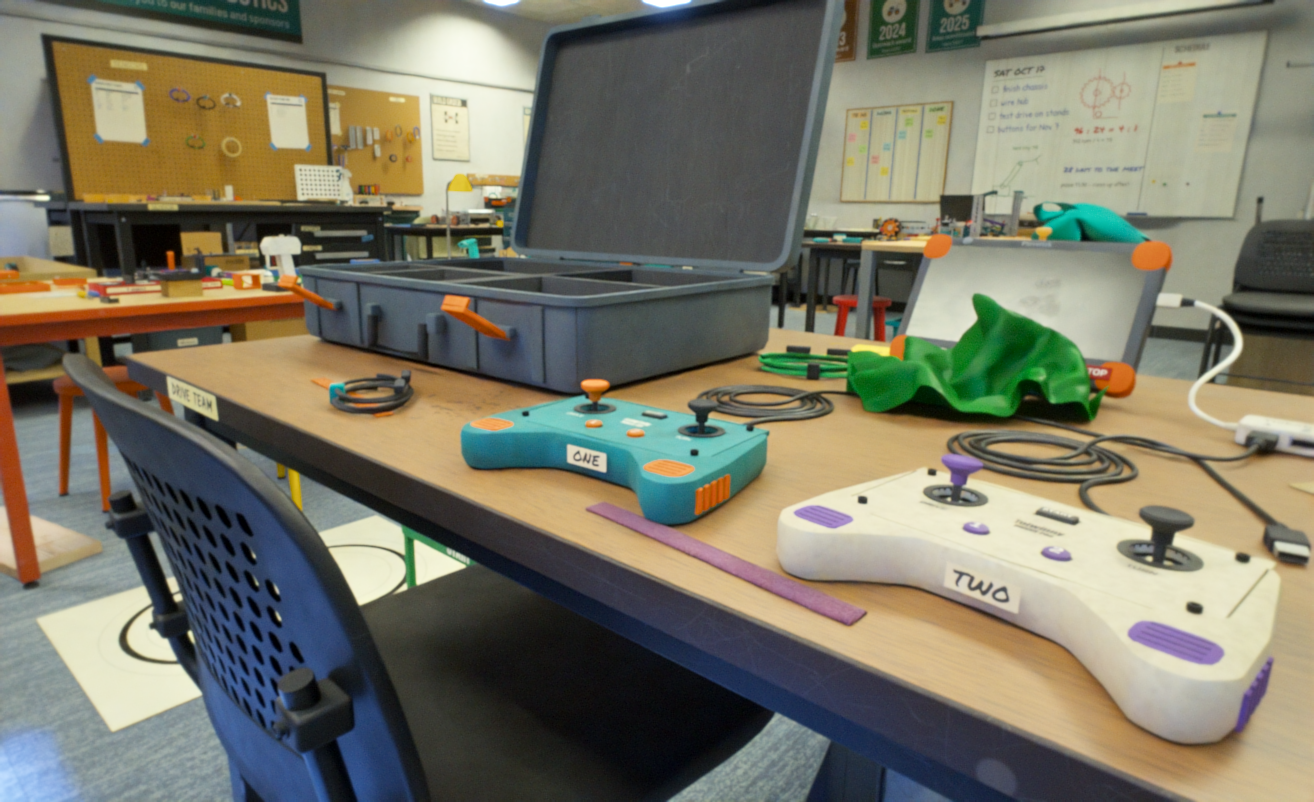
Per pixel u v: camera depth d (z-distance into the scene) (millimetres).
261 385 711
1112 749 242
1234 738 247
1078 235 2188
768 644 311
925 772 327
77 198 3828
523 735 680
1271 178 5321
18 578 1876
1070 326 705
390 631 842
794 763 1318
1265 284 3592
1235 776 231
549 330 664
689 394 696
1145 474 498
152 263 4257
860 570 341
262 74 4361
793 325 6342
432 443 543
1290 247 3577
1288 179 5263
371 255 4377
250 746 566
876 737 341
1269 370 3792
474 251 3406
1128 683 249
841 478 483
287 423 590
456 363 761
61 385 2309
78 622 1725
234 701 569
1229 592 286
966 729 261
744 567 357
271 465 2786
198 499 449
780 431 583
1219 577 298
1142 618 267
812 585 344
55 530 2136
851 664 287
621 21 1073
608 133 1103
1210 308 650
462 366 756
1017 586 302
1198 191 5589
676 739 675
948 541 328
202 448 396
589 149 1124
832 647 296
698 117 1006
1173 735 242
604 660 793
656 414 514
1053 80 6078
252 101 4346
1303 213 4003
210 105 4194
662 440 465
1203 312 5698
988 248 779
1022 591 303
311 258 4127
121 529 674
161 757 1313
